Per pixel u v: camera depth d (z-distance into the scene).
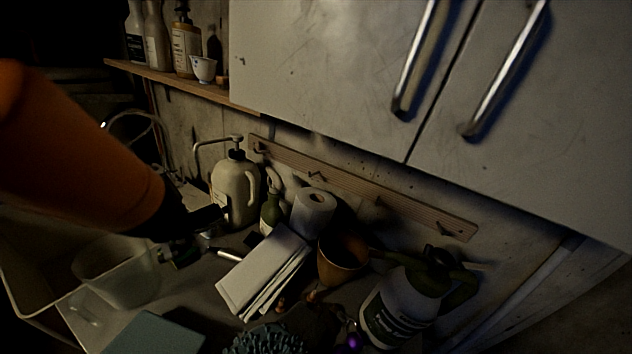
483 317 0.547
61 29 0.629
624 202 0.143
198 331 0.372
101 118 0.733
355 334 0.408
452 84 0.170
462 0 0.143
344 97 0.218
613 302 0.326
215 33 0.548
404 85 0.160
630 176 0.135
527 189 0.176
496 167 0.181
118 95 0.735
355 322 0.466
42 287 0.535
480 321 0.557
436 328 0.649
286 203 0.676
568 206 0.165
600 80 0.124
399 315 0.346
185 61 0.500
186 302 0.413
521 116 0.157
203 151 0.812
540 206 0.176
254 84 0.263
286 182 0.670
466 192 0.433
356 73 0.202
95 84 0.679
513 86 0.151
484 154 0.181
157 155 0.946
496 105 0.162
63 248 0.681
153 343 0.301
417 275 0.330
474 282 0.333
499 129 0.168
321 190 0.567
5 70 0.066
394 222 0.549
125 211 0.142
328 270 0.453
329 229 0.535
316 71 0.219
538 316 0.469
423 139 0.200
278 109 0.263
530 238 0.409
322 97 0.229
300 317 0.409
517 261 0.441
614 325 0.303
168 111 0.810
